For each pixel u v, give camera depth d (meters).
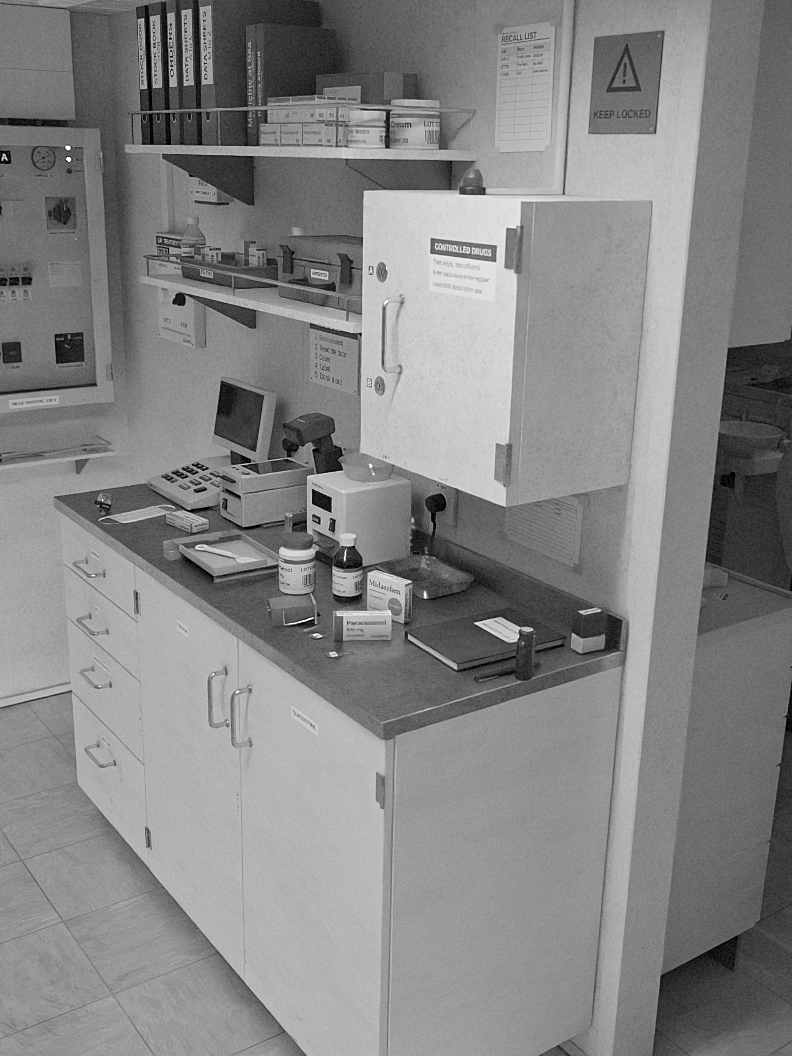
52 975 2.604
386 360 2.078
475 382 1.882
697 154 1.783
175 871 2.657
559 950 2.202
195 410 3.402
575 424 1.910
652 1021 2.337
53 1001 2.525
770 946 2.751
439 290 1.921
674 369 1.882
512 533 2.297
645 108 1.857
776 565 4.058
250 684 2.180
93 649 2.883
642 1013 2.309
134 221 3.547
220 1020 2.480
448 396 1.946
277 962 2.276
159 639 2.516
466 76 2.202
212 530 2.685
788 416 4.554
